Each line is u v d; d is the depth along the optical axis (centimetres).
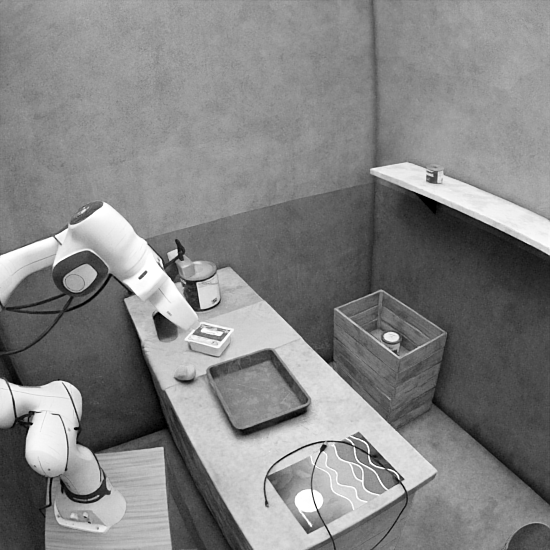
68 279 74.3
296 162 205.4
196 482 193.8
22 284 165.1
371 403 227.7
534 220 143.5
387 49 189.6
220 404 134.9
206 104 172.4
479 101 155.4
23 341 175.0
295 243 225.7
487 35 135.6
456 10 142.4
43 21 120.4
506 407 188.9
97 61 142.3
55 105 142.0
